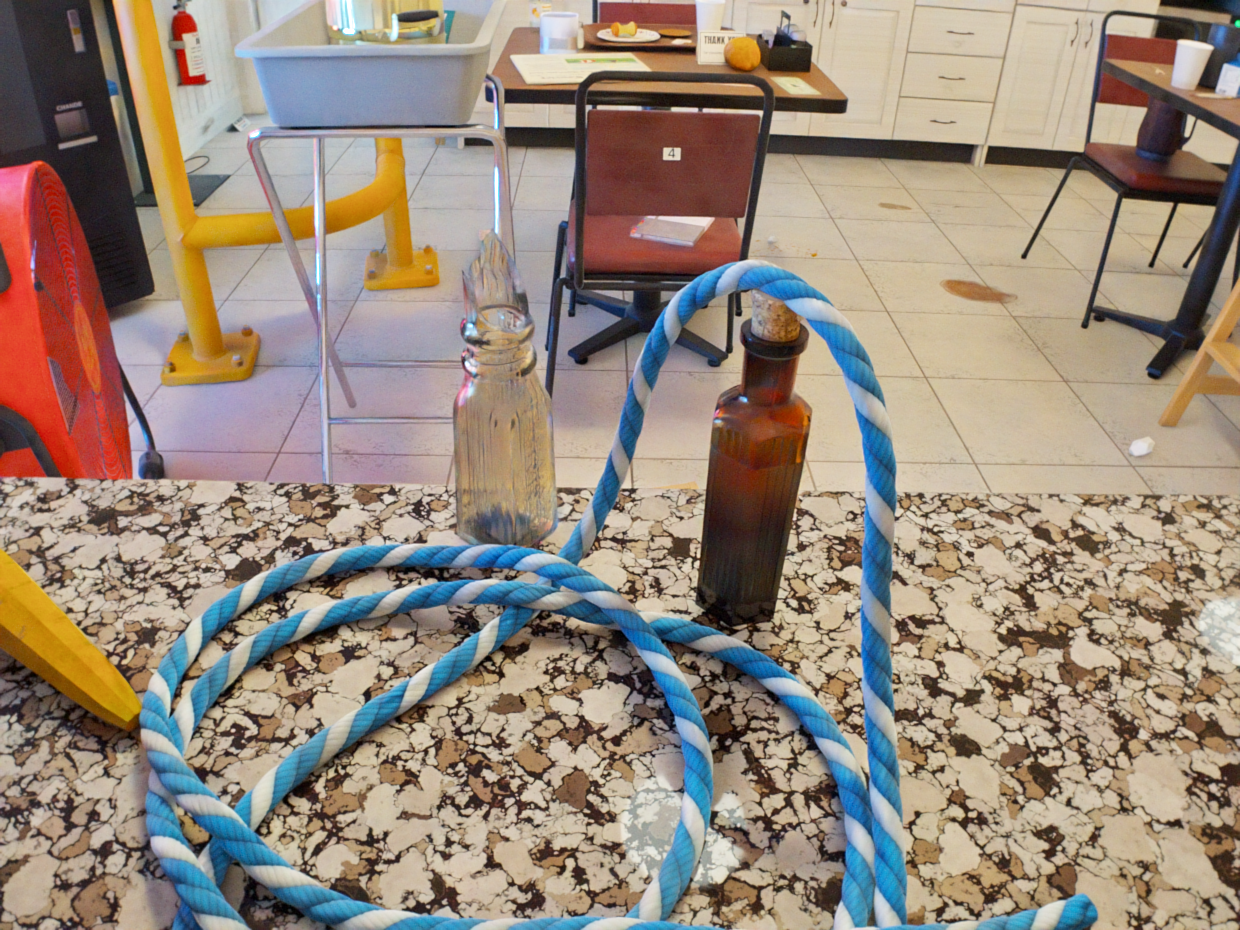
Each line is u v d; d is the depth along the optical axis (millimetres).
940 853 288
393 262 2790
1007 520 435
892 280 2936
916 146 4050
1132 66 2419
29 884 265
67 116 2274
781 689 336
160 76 1931
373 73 1352
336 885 273
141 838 282
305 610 359
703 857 286
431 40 1509
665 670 338
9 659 341
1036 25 3675
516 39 2277
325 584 385
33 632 323
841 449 2117
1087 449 2150
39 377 1251
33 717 319
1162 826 295
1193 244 3377
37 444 1259
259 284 2775
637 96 1836
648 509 435
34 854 274
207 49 3999
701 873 282
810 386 2352
